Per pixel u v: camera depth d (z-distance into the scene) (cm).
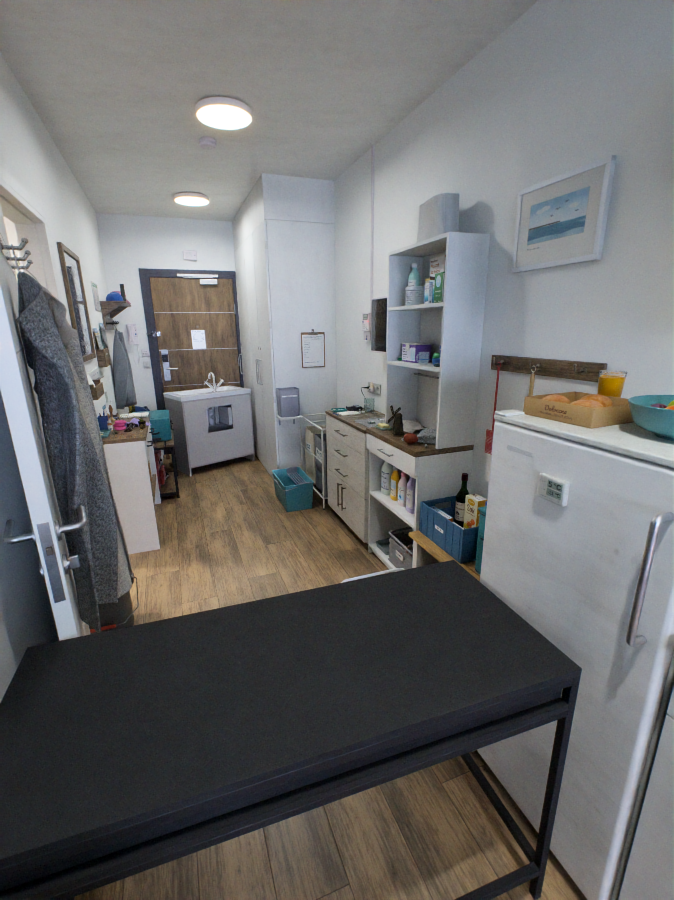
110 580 147.7
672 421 88.1
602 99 147.0
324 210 369.1
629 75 138.1
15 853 63.6
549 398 118.7
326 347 401.3
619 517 92.3
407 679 93.8
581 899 117.1
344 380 395.1
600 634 100.0
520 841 120.1
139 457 286.6
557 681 94.3
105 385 375.6
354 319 359.0
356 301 351.2
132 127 264.0
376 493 280.8
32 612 149.5
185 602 247.0
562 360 172.0
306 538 319.7
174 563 288.4
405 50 194.3
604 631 98.9
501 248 197.5
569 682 95.8
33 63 199.5
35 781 73.7
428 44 190.4
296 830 134.2
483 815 137.5
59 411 121.9
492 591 134.8
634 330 145.7
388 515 295.2
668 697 92.7
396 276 252.5
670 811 91.0
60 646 105.2
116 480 285.3
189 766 75.9
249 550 303.7
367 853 128.1
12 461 148.1
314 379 405.3
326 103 239.2
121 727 83.5
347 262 359.1
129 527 296.2
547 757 120.6
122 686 93.1
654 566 86.5
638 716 93.4
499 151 192.1
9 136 189.0
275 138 282.4
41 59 196.6
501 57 185.1
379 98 234.9
